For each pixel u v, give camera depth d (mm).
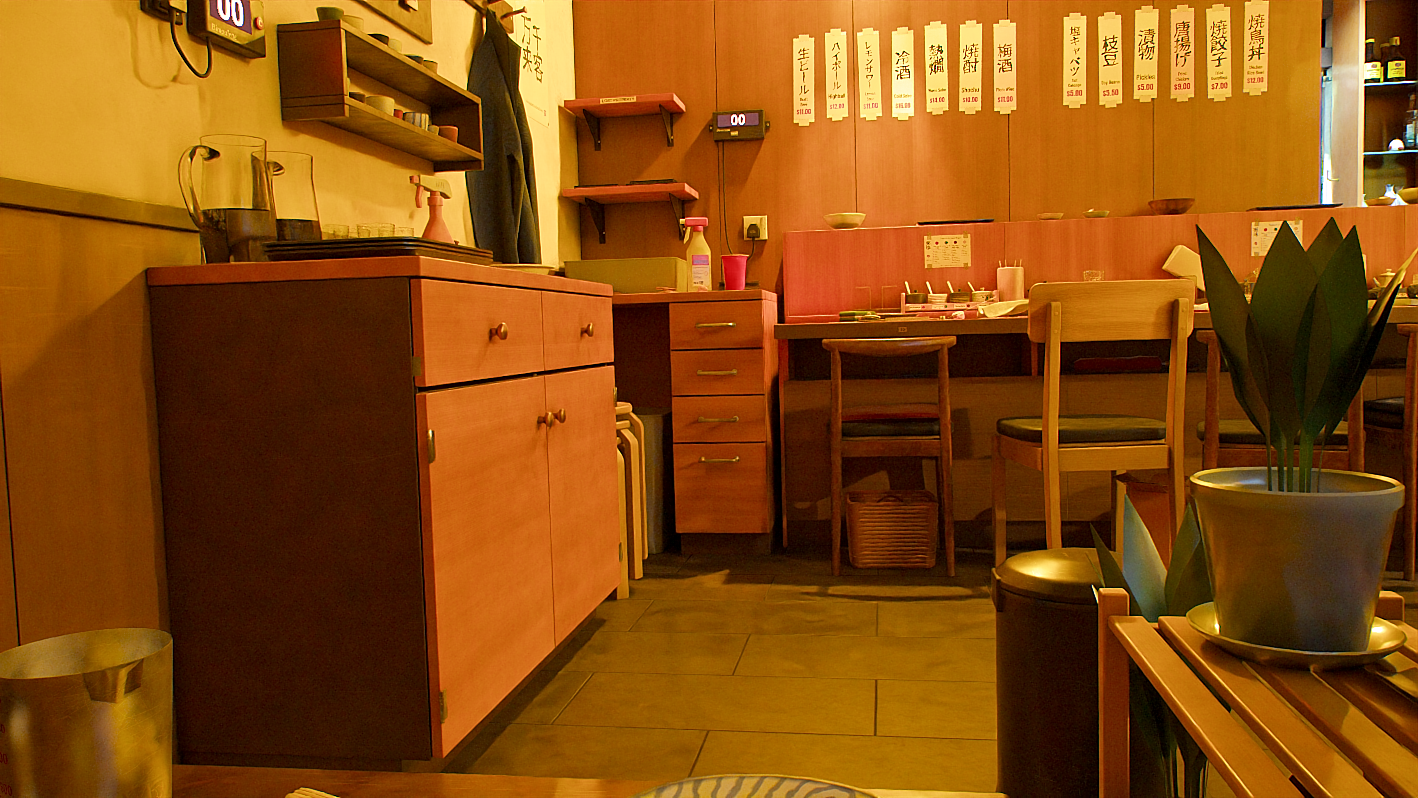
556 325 2179
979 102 3678
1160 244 3442
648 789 831
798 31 3762
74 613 1455
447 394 1628
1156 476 2986
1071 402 3281
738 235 3847
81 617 1468
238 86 1850
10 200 1346
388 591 1584
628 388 3921
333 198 2165
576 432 2308
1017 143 3668
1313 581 795
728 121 3786
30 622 1380
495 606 1812
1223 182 3569
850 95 3748
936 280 3565
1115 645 977
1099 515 3291
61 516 1435
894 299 3592
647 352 3899
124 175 1567
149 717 831
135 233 1588
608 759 1775
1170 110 3580
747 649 2364
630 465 2865
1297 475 912
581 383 2353
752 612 2671
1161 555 2843
